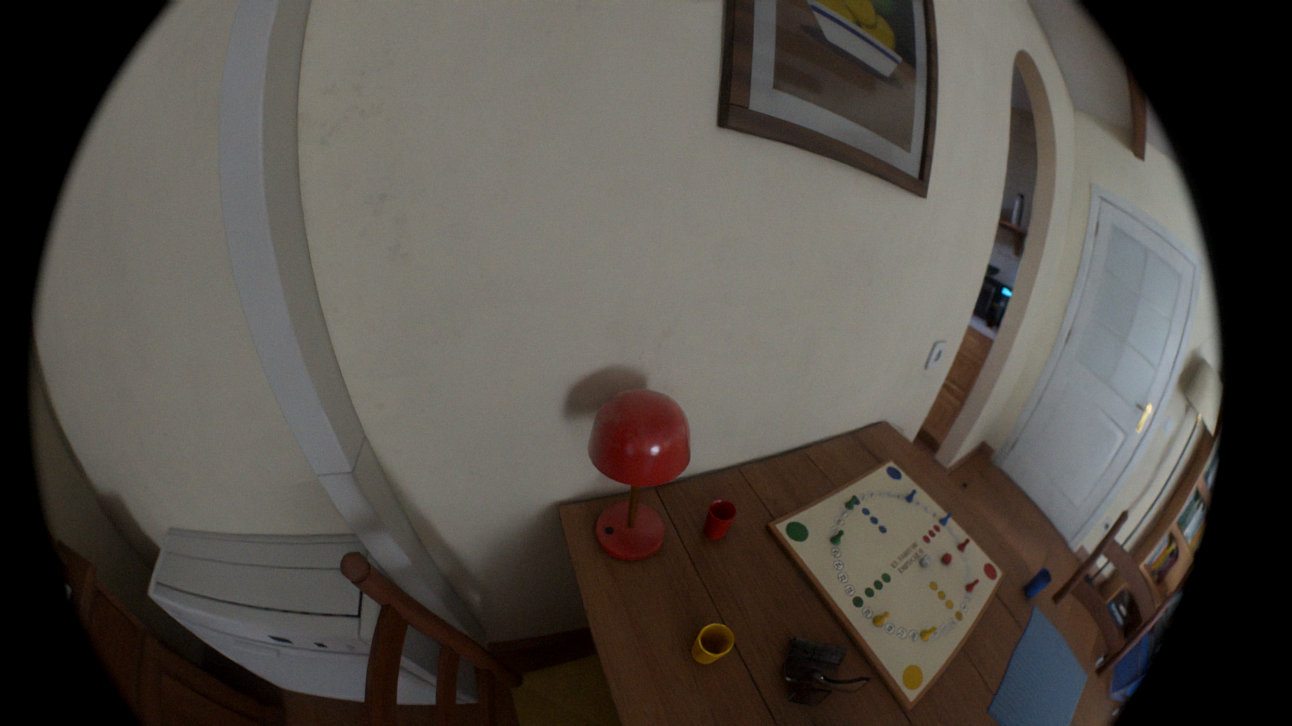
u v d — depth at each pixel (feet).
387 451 1.437
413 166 0.908
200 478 1.069
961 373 5.074
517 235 1.156
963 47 0.930
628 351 1.553
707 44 0.914
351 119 0.732
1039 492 4.152
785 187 1.329
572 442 1.736
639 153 1.113
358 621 1.214
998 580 1.205
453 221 1.056
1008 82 1.094
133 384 0.635
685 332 1.588
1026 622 0.900
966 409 4.698
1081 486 3.025
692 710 1.016
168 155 0.354
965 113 1.257
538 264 1.236
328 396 1.047
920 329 2.228
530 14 0.723
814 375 2.043
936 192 1.563
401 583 1.618
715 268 1.456
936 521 1.692
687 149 1.146
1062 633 0.660
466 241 1.109
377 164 0.856
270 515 1.373
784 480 2.118
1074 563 2.626
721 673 1.150
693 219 1.310
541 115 0.950
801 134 1.138
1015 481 4.853
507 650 3.028
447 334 1.263
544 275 1.265
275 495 1.327
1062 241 2.988
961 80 1.099
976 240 1.944
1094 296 2.601
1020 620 0.935
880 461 2.255
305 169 0.751
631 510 1.655
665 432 1.248
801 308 1.721
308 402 0.956
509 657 2.983
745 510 1.920
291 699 1.708
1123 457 1.957
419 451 1.493
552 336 1.408
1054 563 2.895
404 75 0.719
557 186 1.104
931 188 1.536
